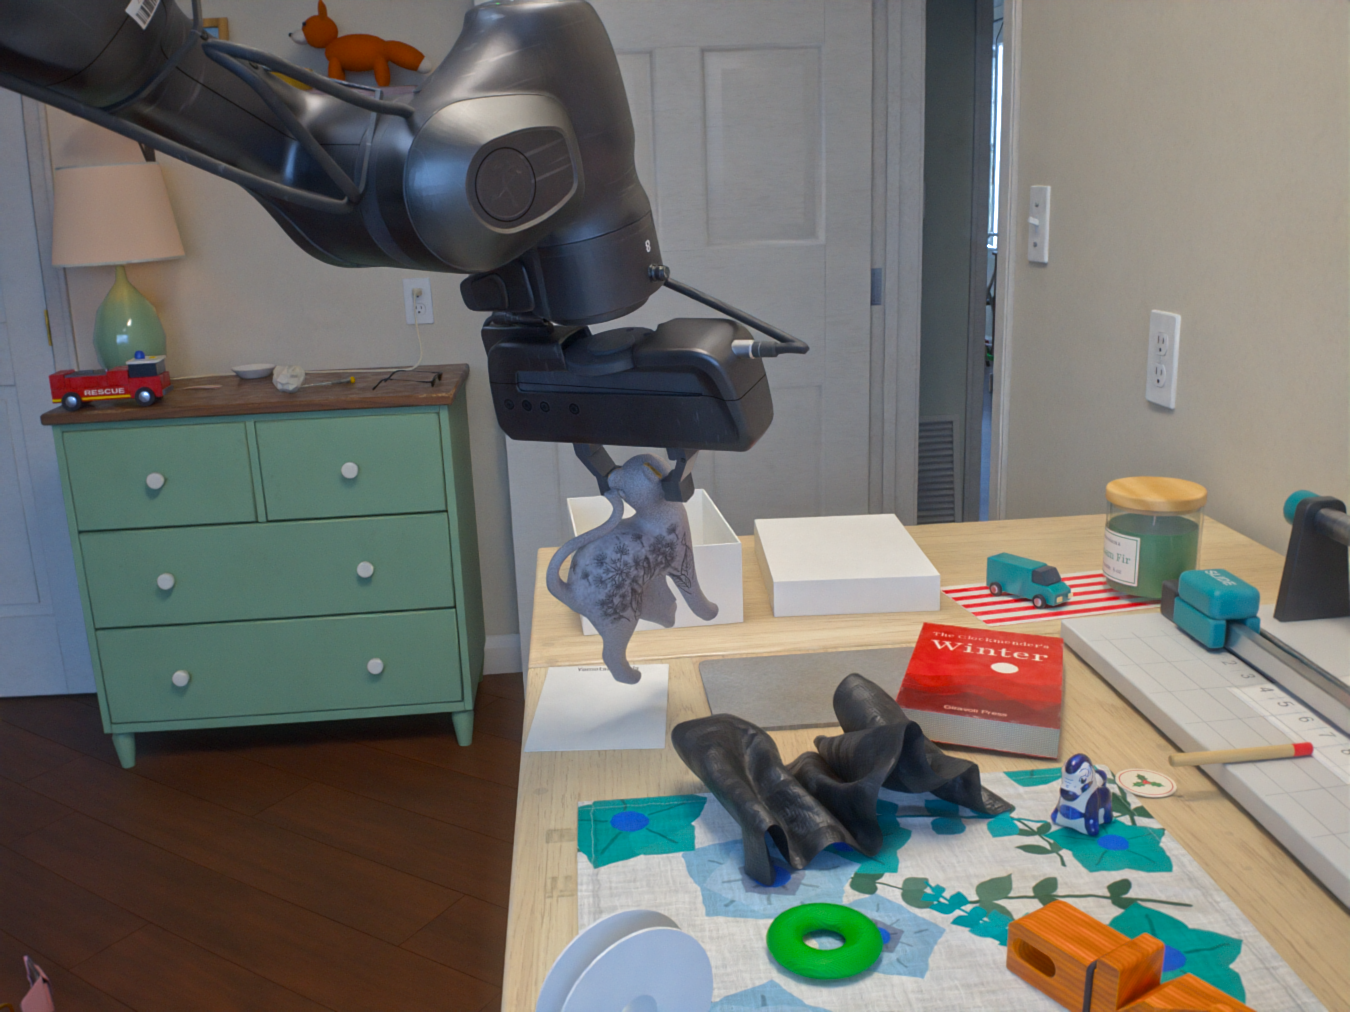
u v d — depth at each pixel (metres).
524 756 0.837
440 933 2.143
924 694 0.844
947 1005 0.566
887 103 2.812
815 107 2.779
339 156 0.644
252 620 2.734
